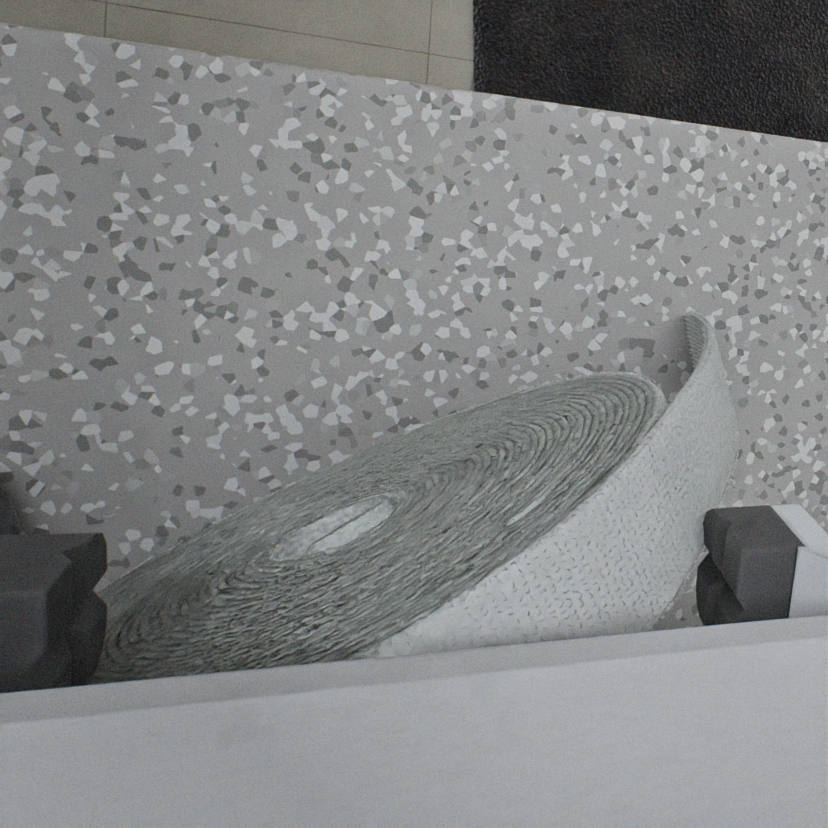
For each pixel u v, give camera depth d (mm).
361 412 182
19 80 156
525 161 191
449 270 186
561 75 1055
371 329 181
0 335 158
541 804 55
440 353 187
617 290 201
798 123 1180
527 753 59
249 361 173
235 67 168
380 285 181
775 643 77
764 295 215
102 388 164
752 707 67
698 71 1121
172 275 167
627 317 202
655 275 204
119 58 161
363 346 181
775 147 213
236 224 170
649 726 64
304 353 177
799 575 118
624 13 1079
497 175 189
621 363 202
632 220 201
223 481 173
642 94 1095
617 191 199
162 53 164
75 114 159
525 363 194
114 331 164
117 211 163
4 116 155
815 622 82
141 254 165
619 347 202
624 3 1078
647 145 201
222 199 169
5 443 159
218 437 172
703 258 208
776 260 216
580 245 197
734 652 74
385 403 183
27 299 159
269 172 172
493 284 190
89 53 160
